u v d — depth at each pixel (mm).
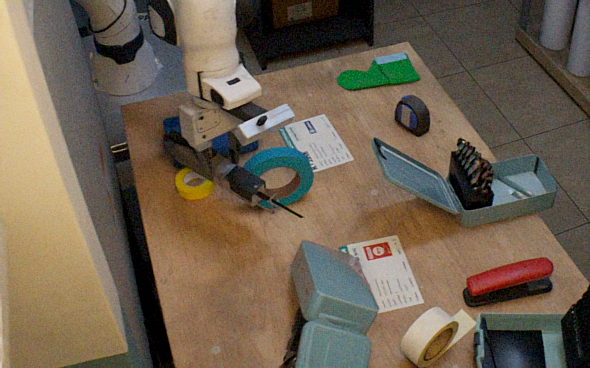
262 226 1269
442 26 3325
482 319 1058
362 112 1518
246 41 3261
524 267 1106
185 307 1126
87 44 1931
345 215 1287
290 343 993
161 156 1419
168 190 1343
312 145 1439
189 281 1169
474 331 1077
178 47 1911
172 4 1106
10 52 481
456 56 3134
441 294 1139
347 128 1479
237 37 3288
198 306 1128
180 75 1812
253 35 3107
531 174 1353
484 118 2798
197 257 1212
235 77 1110
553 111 2817
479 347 1011
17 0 522
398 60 1646
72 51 1099
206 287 1159
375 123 1489
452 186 1293
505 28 3300
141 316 1189
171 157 1416
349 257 1151
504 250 1208
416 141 1441
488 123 2773
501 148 2657
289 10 3169
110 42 1677
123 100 1733
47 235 580
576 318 995
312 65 1656
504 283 1093
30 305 618
